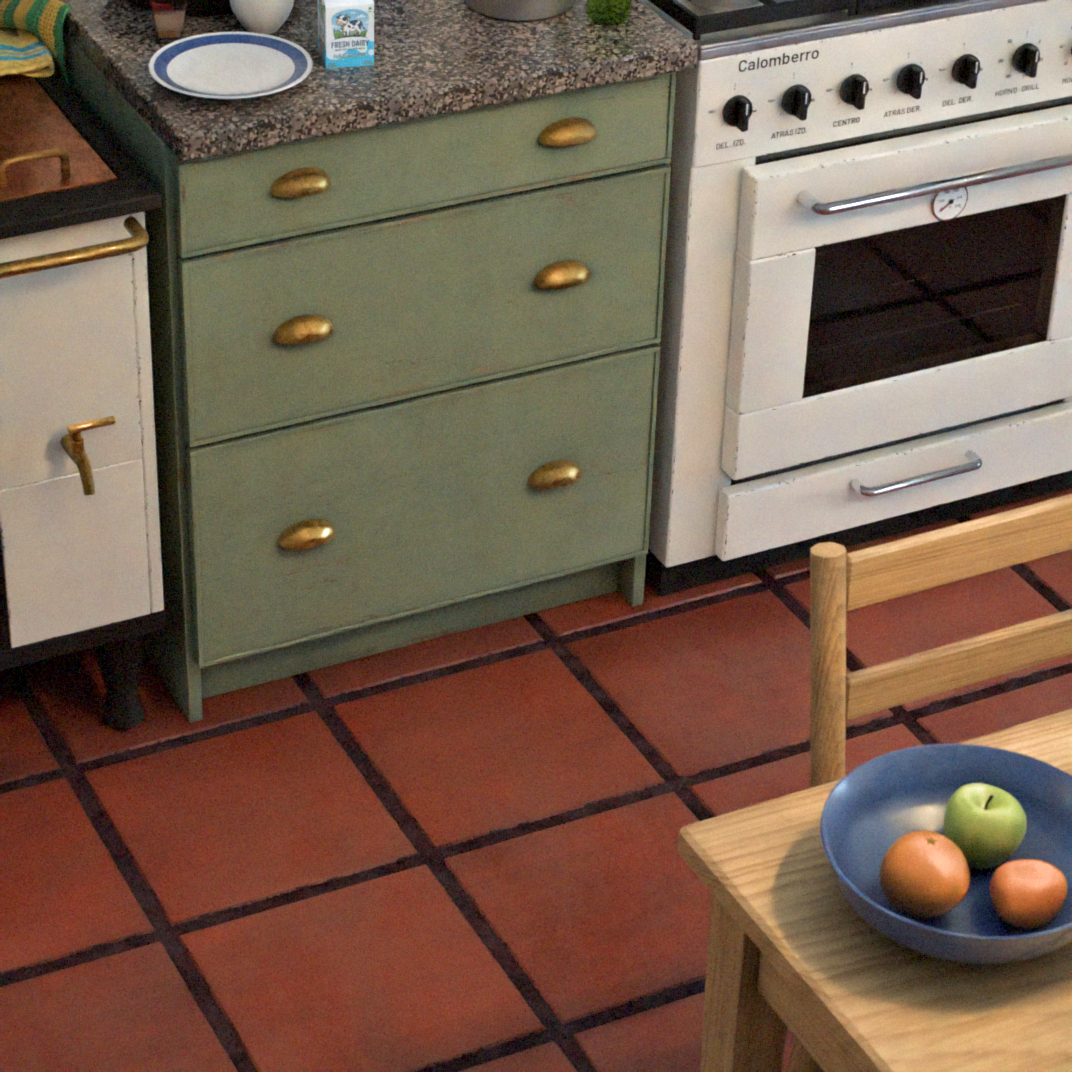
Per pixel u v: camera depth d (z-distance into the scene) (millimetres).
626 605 4133
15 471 3525
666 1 3707
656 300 3837
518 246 3688
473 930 3527
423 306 3668
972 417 4155
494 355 3760
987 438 4209
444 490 3838
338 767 3795
